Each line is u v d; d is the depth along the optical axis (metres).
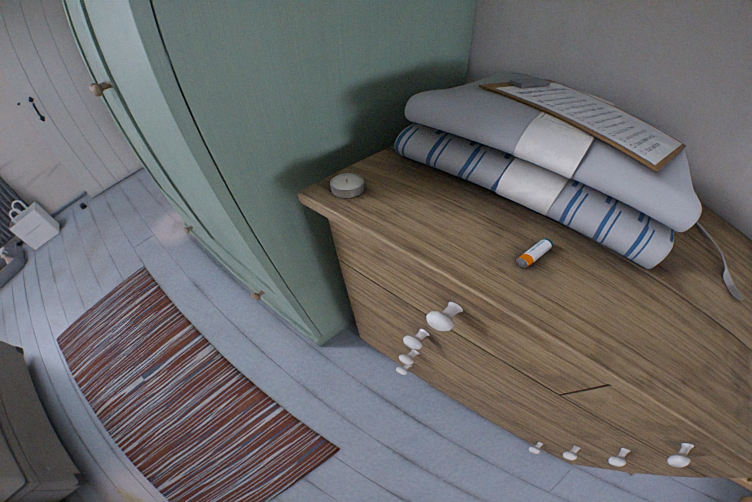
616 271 0.302
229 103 0.290
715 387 0.199
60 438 0.710
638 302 0.276
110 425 0.807
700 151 0.341
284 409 0.931
